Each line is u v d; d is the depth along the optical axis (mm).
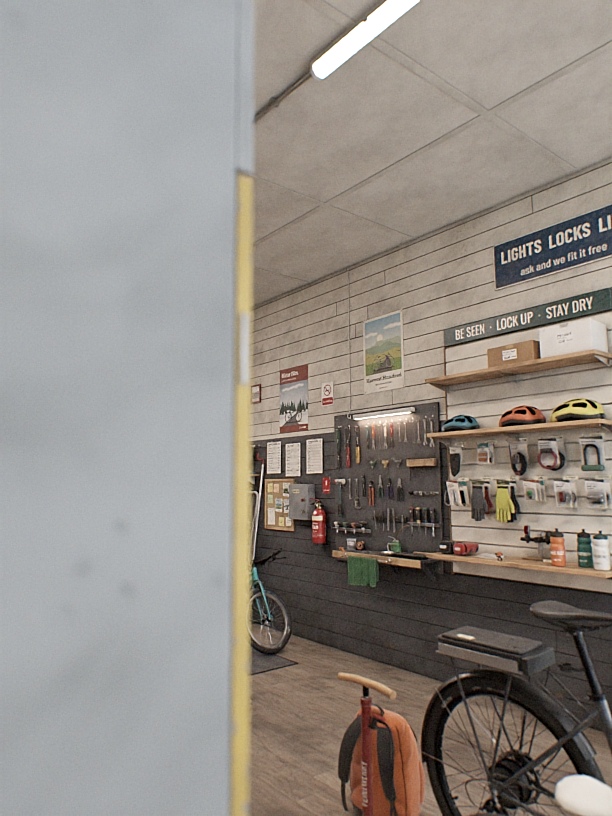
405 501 4263
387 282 4599
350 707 3475
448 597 3936
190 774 497
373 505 4486
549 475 3435
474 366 3894
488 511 3672
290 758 2829
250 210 600
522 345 3397
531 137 3126
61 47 491
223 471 547
